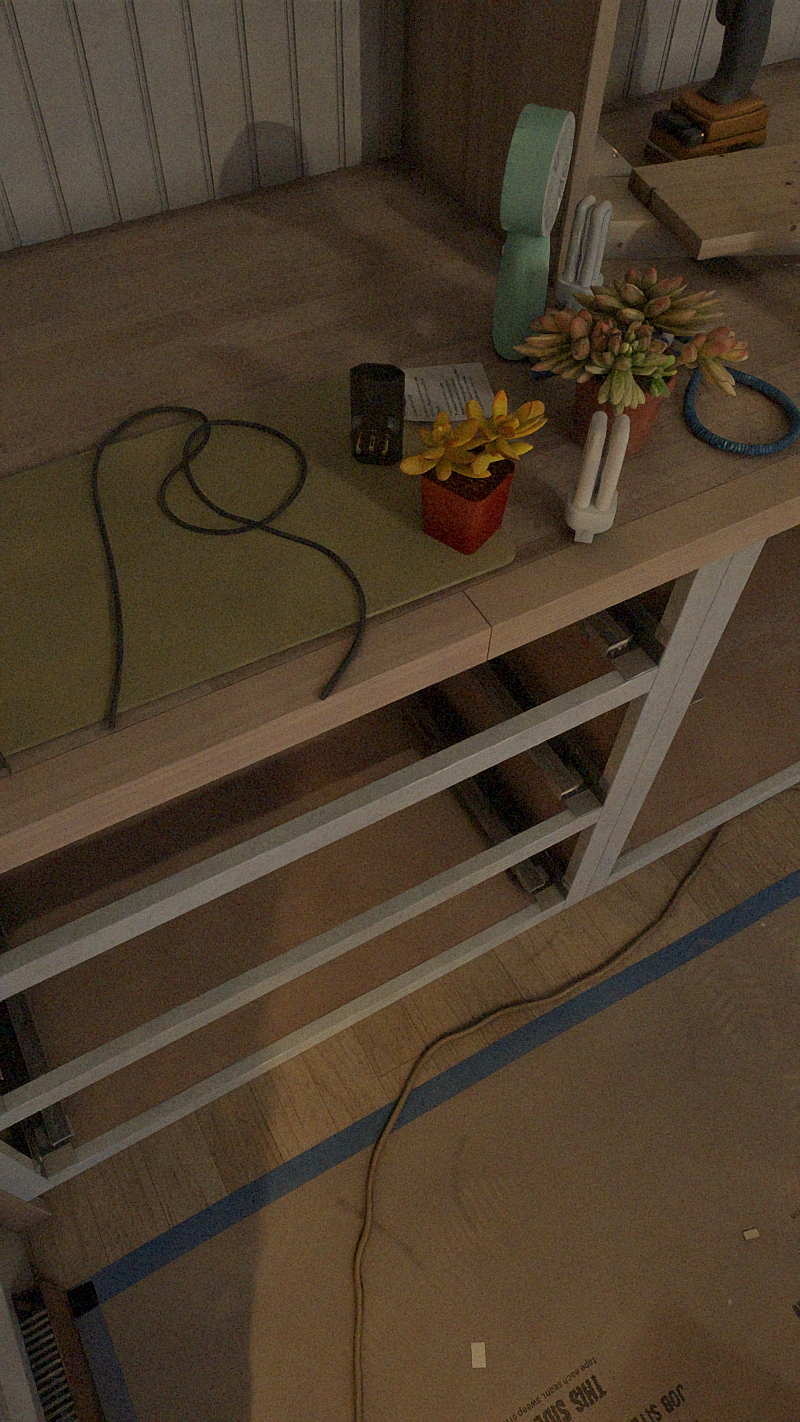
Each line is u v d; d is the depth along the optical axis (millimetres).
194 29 860
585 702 890
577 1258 1237
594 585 684
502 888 1372
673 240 919
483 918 1345
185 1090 1202
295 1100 1342
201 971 1292
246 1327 1186
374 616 660
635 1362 1173
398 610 664
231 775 1472
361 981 1289
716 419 793
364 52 949
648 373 676
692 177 914
